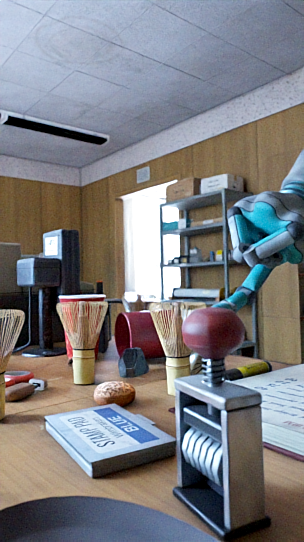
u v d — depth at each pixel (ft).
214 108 13.693
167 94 12.643
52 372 1.997
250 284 1.898
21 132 15.550
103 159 18.981
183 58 10.599
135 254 22.128
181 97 12.885
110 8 8.573
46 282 2.423
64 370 2.035
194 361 1.843
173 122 14.933
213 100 13.161
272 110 11.958
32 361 2.284
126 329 2.362
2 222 18.090
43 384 1.658
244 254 1.751
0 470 0.969
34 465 0.991
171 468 0.959
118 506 0.702
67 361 2.117
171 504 0.806
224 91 12.542
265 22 9.178
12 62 10.587
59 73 11.208
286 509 0.780
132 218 22.070
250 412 0.716
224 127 13.358
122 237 18.451
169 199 13.736
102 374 1.929
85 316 1.690
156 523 0.661
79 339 1.754
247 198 1.871
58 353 2.444
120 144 17.212
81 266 20.497
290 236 1.687
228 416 0.696
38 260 2.399
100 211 19.260
